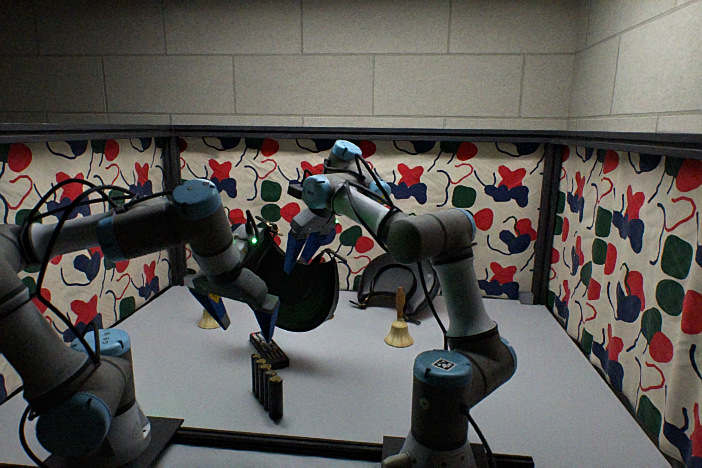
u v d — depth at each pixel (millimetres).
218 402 1008
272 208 1669
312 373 1131
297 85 1685
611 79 1260
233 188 1671
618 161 1129
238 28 1667
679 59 943
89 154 1255
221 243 664
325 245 1680
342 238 1670
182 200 611
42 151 1099
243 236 771
